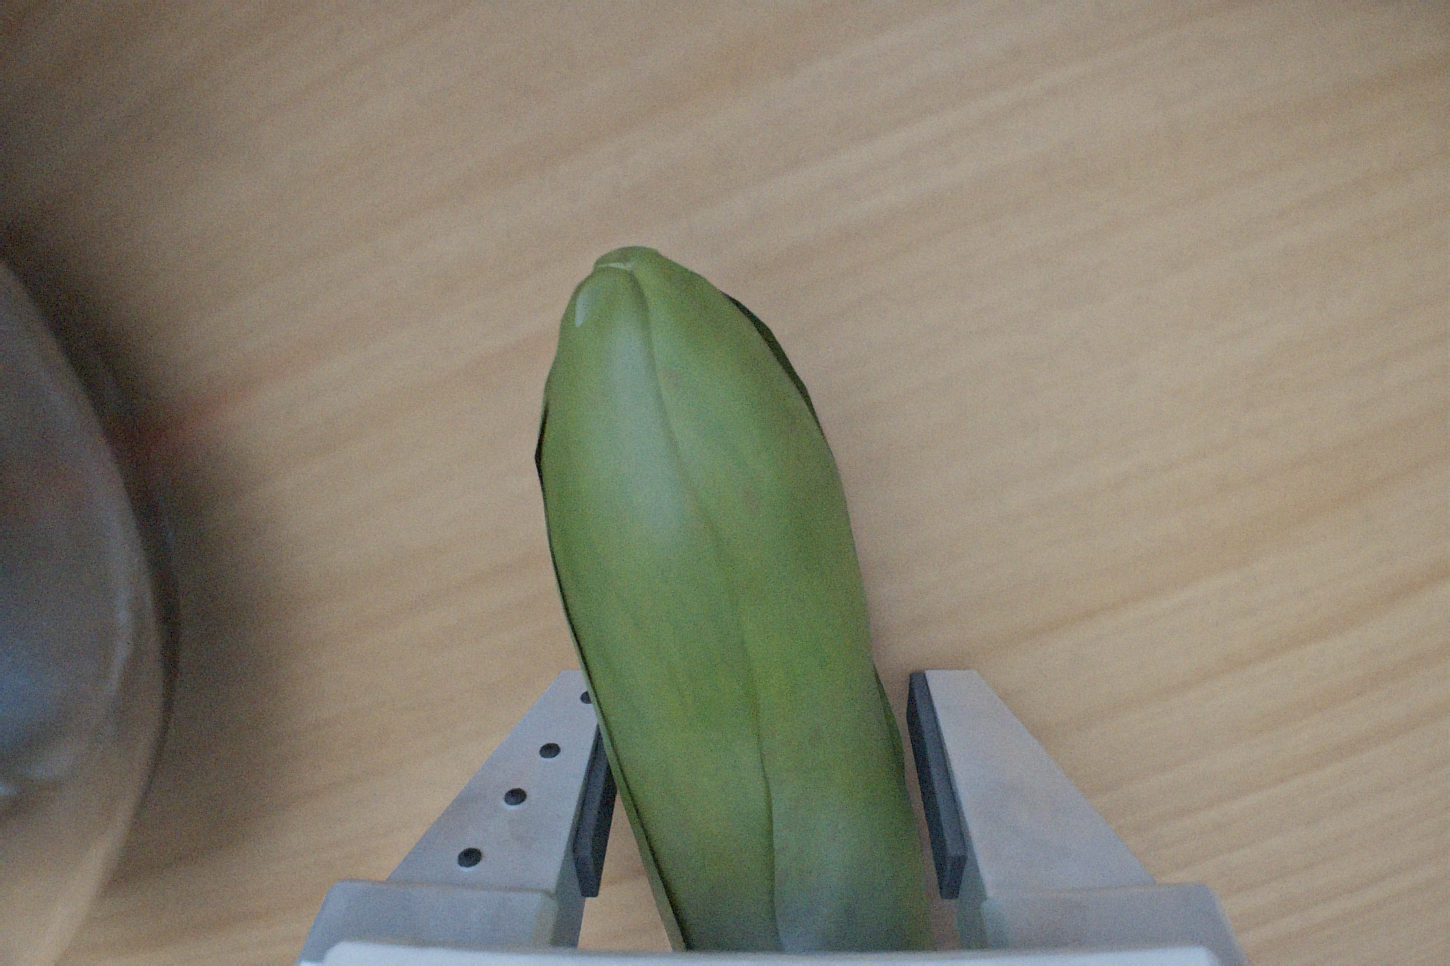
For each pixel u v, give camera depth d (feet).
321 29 0.340
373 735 0.437
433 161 0.352
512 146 0.347
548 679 0.416
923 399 0.360
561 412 0.254
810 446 0.267
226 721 0.446
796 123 0.334
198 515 0.411
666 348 0.245
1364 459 0.348
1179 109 0.318
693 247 0.352
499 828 0.286
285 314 0.377
